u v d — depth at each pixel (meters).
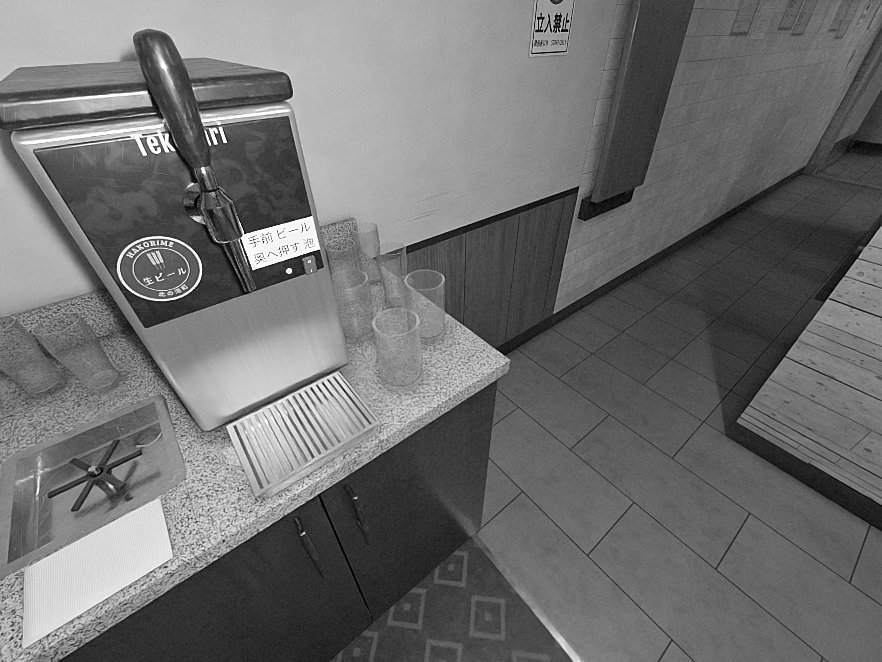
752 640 1.126
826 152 4.498
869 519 1.378
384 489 0.766
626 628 1.152
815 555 1.305
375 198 1.135
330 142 0.975
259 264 0.534
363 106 0.983
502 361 0.779
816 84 3.304
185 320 0.512
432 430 0.772
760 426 1.558
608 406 1.826
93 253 0.417
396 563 0.989
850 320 1.206
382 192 1.140
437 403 0.694
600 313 2.412
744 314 2.395
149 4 0.666
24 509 0.567
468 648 1.118
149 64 0.312
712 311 2.422
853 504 1.400
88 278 0.798
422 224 1.296
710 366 2.034
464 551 1.327
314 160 0.972
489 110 1.240
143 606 0.513
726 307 2.455
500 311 1.866
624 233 2.317
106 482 0.606
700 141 2.367
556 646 1.120
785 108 3.088
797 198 3.984
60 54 0.630
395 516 0.855
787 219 3.555
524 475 1.550
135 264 0.442
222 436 0.640
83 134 0.369
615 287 2.641
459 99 1.151
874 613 1.173
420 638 1.137
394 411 0.680
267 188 0.493
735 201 3.455
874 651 1.101
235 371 0.596
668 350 2.136
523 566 1.288
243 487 0.569
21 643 0.423
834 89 3.754
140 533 0.512
